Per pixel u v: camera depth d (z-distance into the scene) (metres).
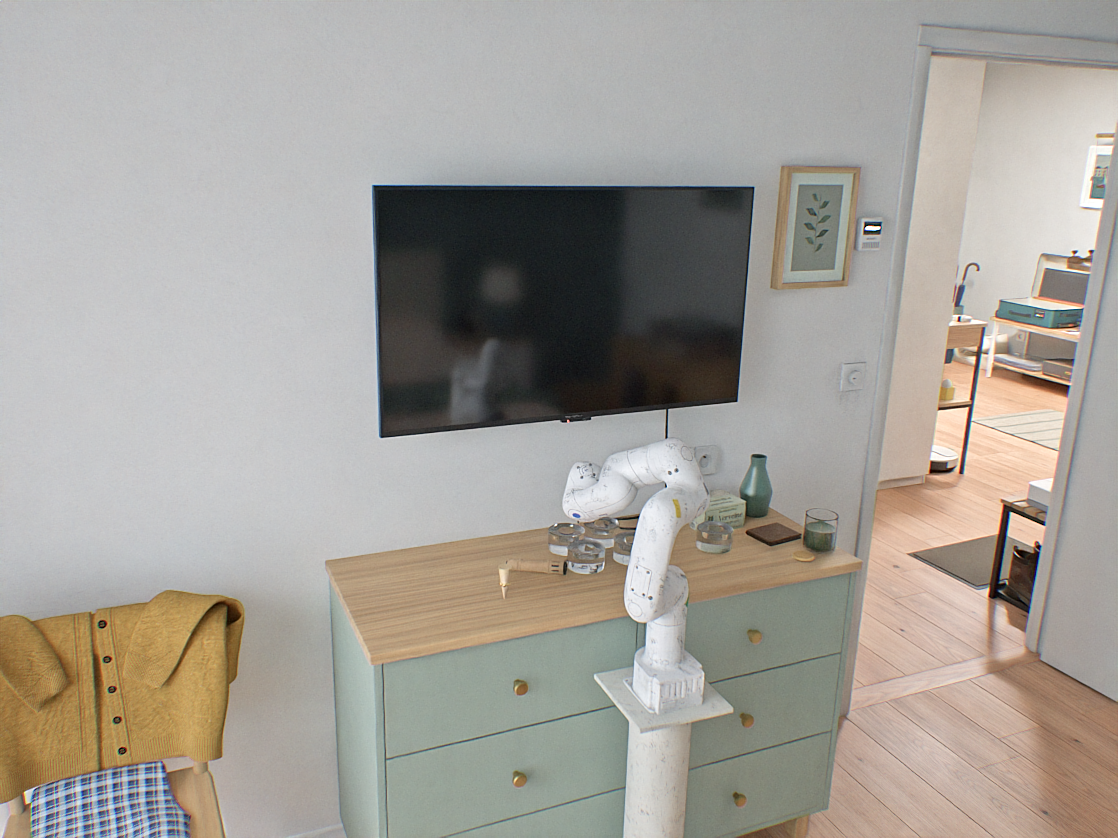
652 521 1.786
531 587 2.154
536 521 2.478
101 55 1.816
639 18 2.229
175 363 2.017
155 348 1.993
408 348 2.136
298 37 1.946
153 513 2.080
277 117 1.970
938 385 5.136
